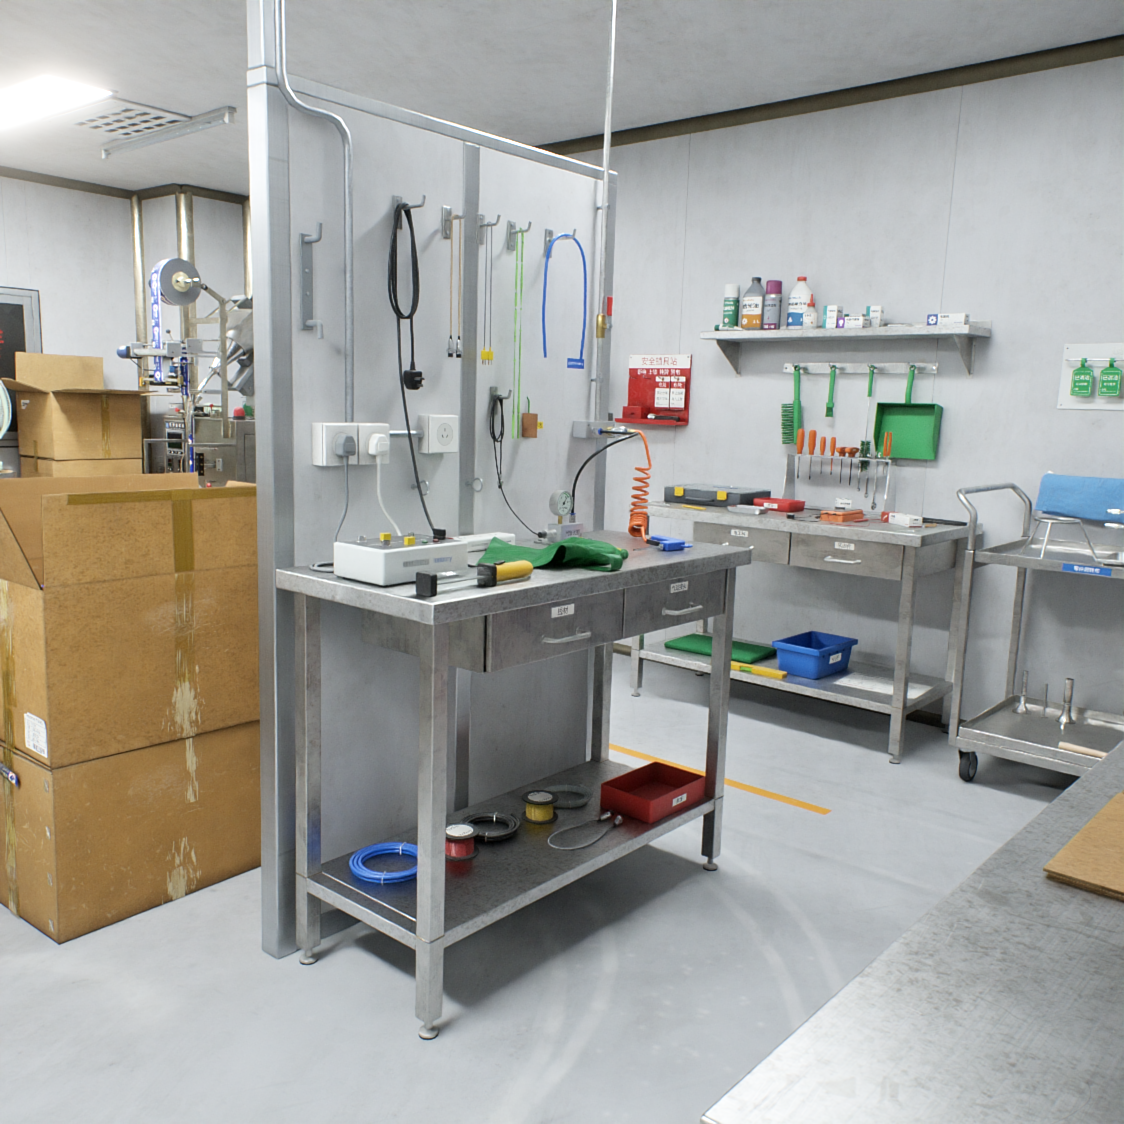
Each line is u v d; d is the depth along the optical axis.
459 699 2.568
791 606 4.434
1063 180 3.603
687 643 4.304
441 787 1.919
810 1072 0.651
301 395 2.112
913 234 3.947
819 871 2.751
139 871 2.415
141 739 2.372
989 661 3.919
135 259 6.706
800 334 4.046
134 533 2.294
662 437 4.780
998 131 3.722
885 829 3.039
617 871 2.710
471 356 2.453
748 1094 0.629
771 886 2.656
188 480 2.808
